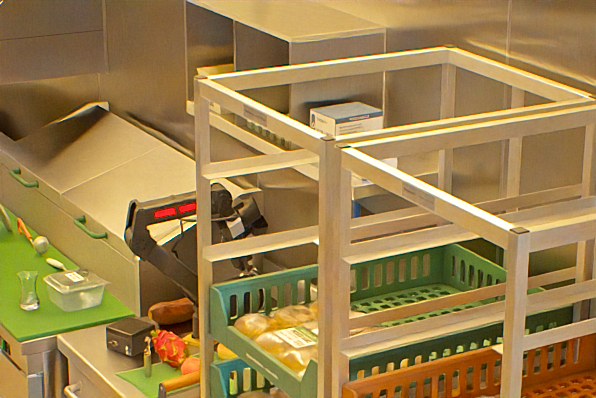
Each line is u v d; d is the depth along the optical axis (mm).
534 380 3181
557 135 3345
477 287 3608
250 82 3283
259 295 4395
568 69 3275
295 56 3739
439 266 3709
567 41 3262
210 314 3390
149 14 5083
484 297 3155
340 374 2908
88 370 4110
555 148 3358
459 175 3693
